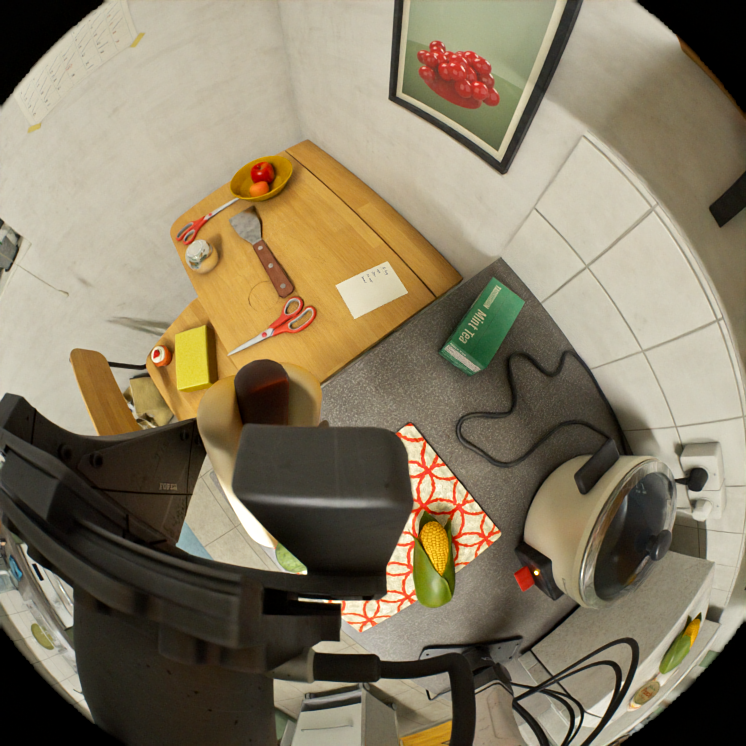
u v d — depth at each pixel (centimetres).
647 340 27.9
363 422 41.4
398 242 65.3
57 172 25.5
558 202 29.2
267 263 62.9
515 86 20.2
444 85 27.8
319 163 71.1
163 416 118.3
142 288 82.6
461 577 36.5
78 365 53.9
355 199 68.0
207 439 10.8
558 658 23.7
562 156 24.1
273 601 7.4
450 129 34.0
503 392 42.4
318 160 71.4
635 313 27.9
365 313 61.6
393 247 65.0
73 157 26.9
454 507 38.6
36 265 37.2
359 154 61.1
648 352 28.5
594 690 10.5
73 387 81.5
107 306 74.0
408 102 35.7
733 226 7.5
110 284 68.9
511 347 43.9
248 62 39.5
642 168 15.4
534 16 8.5
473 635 33.7
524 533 36.1
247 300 62.2
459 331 37.1
